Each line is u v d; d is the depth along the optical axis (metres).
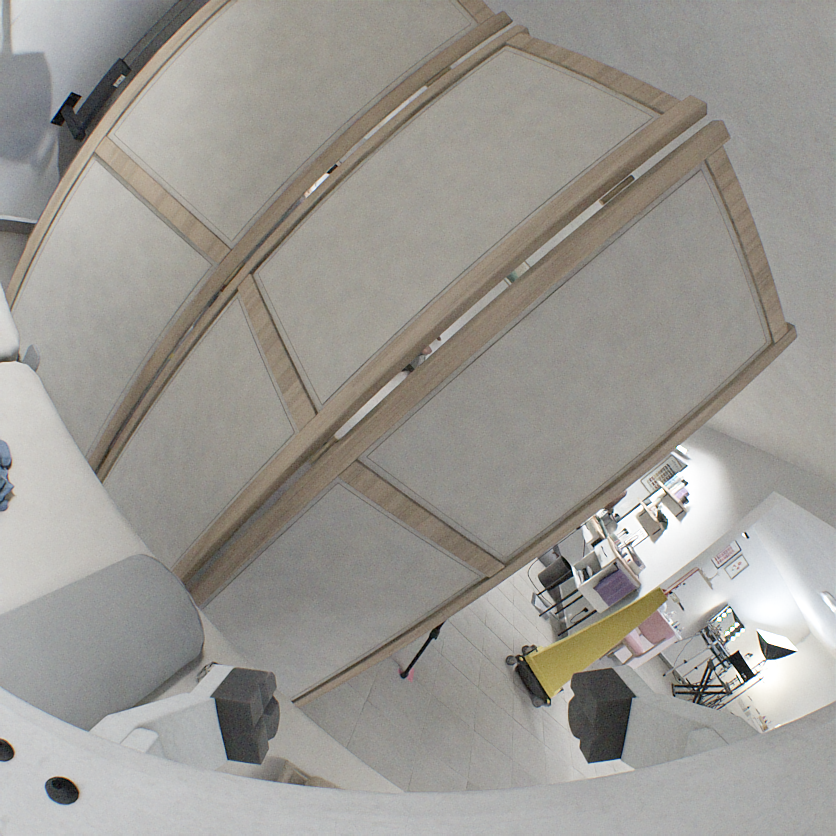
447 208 0.601
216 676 0.083
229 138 0.657
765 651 5.598
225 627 0.767
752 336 0.666
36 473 0.409
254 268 0.765
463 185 0.598
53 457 0.447
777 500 3.005
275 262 0.748
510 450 0.678
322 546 0.702
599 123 0.525
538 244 0.531
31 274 0.654
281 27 0.564
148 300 0.771
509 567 0.813
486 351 0.582
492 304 0.550
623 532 4.344
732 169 0.495
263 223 0.750
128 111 0.564
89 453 0.902
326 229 0.705
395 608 0.825
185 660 0.407
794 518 3.777
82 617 0.309
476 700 2.012
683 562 3.235
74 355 0.777
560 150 0.542
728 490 3.508
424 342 0.568
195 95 0.593
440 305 0.558
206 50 0.549
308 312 0.677
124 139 0.592
